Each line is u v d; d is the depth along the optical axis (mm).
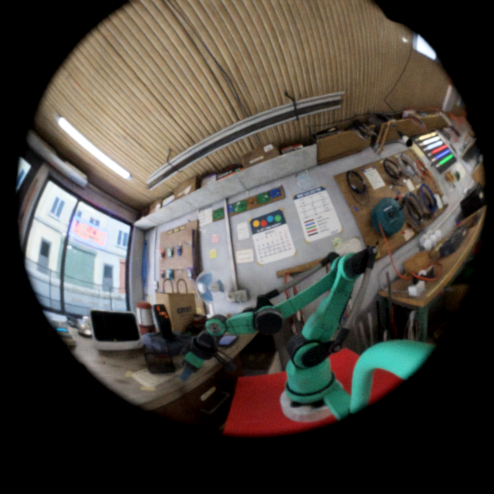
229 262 1123
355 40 344
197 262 1206
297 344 158
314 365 110
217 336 180
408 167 720
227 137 973
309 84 767
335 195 1038
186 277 1173
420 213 602
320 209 1041
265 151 1161
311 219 1036
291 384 100
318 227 988
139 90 554
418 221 561
